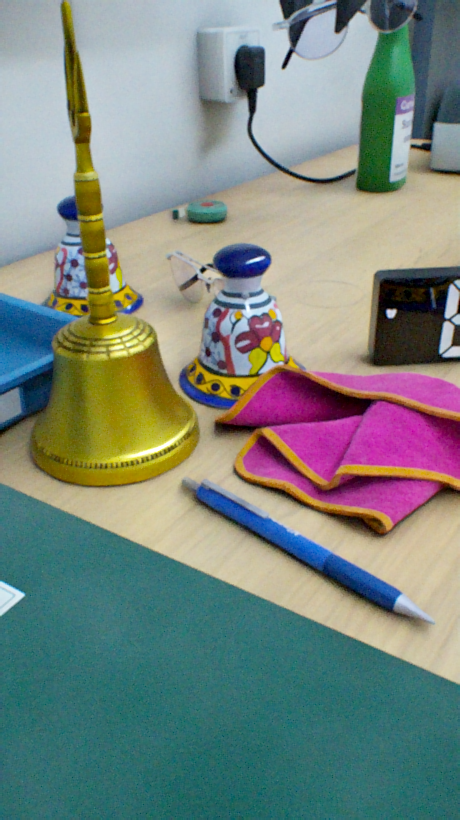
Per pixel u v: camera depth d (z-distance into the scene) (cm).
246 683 23.2
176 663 23.9
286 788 20.0
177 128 85.2
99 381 35.6
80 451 36.5
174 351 50.5
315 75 107.1
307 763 20.7
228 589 26.9
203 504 35.1
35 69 66.8
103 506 35.1
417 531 32.9
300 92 105.0
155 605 26.2
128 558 28.5
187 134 87.0
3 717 22.3
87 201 33.4
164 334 53.1
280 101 101.4
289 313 56.1
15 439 40.7
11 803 19.9
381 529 32.4
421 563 31.1
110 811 19.6
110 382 35.7
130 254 70.3
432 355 47.4
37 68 67.0
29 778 20.5
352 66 115.5
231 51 83.3
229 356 43.0
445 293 45.2
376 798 19.7
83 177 32.9
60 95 70.0
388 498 33.1
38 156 69.8
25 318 49.5
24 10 64.2
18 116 66.7
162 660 24.0
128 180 80.8
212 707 22.4
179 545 32.5
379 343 46.7
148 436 37.0
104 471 36.2
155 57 79.0
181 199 89.4
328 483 34.8
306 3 55.4
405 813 19.4
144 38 76.9
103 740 21.5
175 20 80.0
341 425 37.2
